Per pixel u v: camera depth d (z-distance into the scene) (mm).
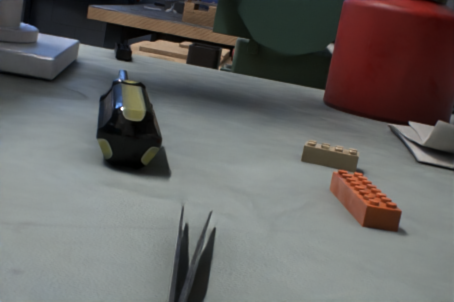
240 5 1178
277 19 1177
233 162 447
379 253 325
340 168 483
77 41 773
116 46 871
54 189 330
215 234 310
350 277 289
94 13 1919
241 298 250
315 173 458
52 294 227
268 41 1184
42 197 316
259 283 266
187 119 561
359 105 752
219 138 511
